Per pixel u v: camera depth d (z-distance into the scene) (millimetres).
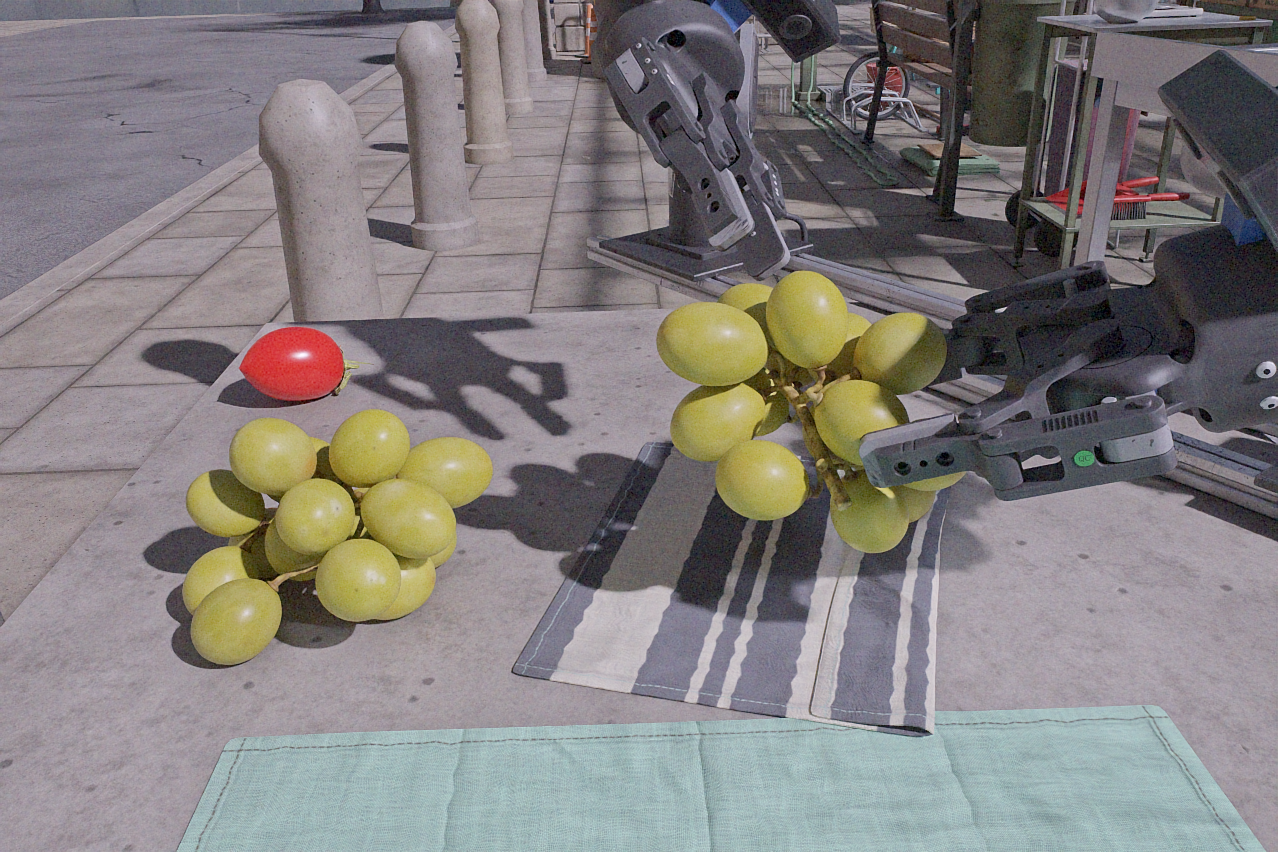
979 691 419
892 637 445
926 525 514
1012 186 4600
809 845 350
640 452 616
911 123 6032
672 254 899
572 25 10156
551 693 426
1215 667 428
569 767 386
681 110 485
